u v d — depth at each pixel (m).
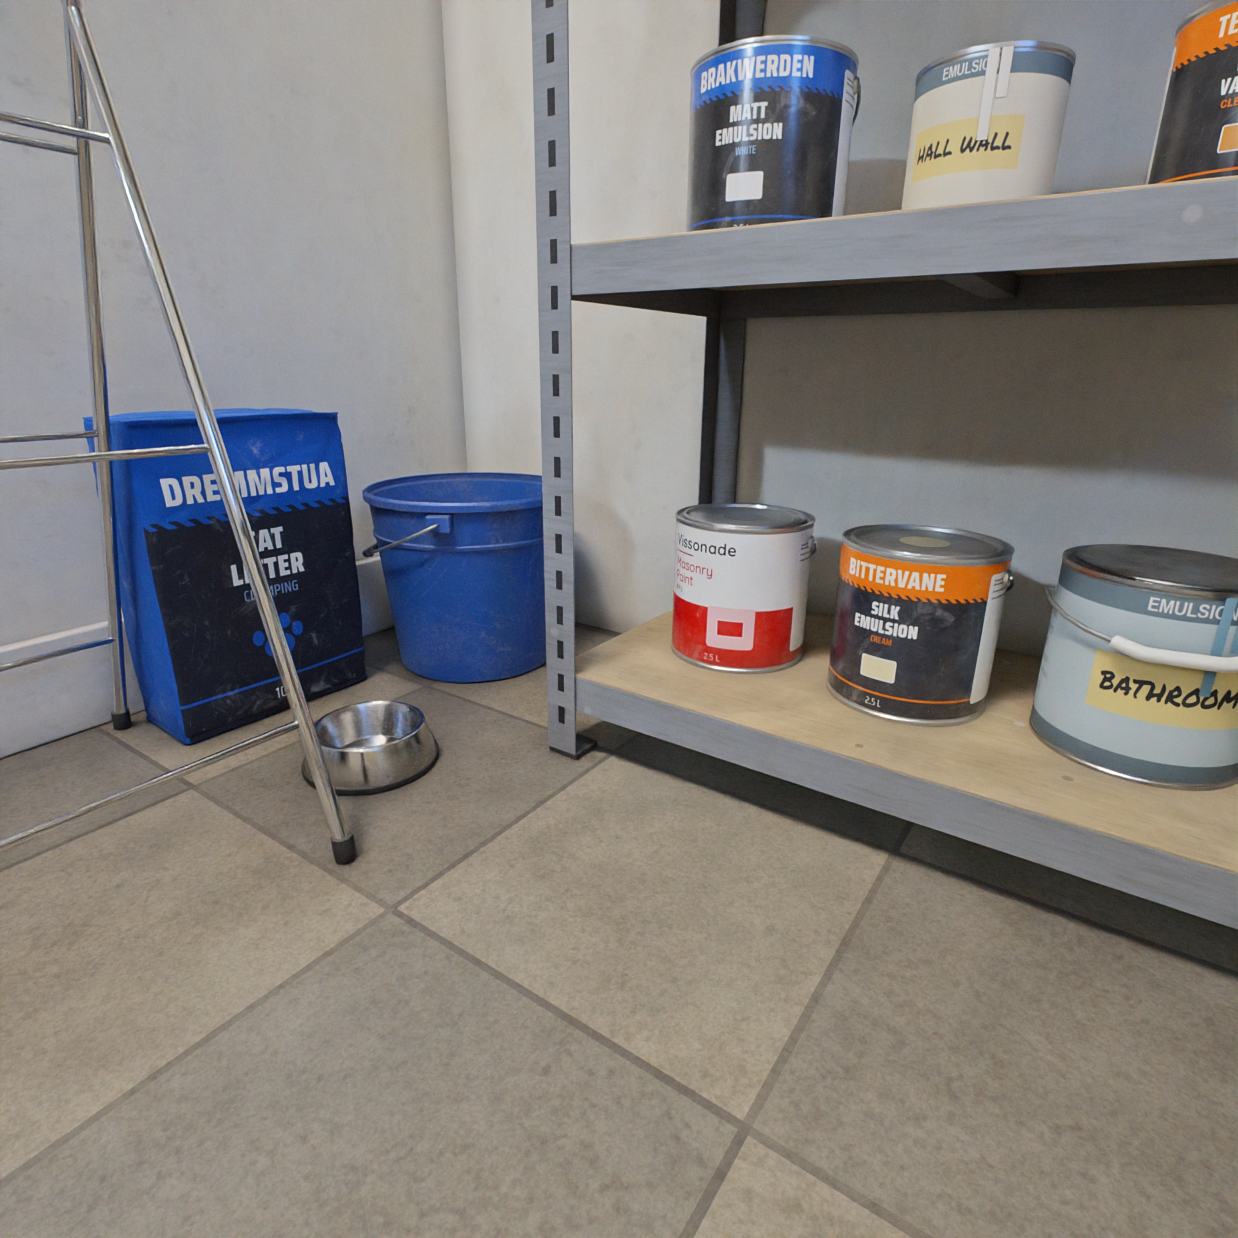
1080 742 0.603
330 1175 0.389
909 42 0.762
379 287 1.077
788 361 0.919
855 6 0.781
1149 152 0.679
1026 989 0.510
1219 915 0.490
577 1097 0.432
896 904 0.590
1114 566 0.586
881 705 0.677
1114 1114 0.425
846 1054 0.460
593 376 1.089
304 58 0.928
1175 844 0.505
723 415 0.983
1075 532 0.790
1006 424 0.801
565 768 0.784
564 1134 0.411
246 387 0.946
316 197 0.975
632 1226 0.367
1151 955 0.541
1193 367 0.700
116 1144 0.404
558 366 0.679
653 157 0.950
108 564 0.756
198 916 0.570
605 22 0.941
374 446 1.122
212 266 0.886
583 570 1.196
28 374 0.760
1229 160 0.457
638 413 1.061
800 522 0.759
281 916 0.571
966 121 0.543
